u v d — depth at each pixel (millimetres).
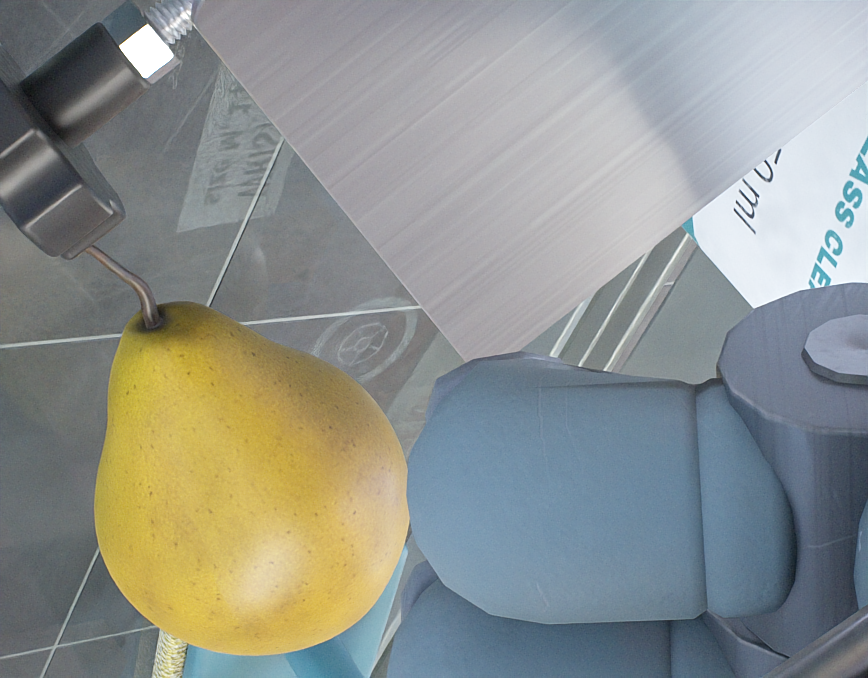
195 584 392
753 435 115
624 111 268
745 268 410
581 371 120
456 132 252
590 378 119
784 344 119
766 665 128
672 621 132
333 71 232
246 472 385
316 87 232
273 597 393
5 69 275
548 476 116
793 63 282
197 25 215
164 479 387
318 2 222
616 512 115
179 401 382
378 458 401
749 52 274
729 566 116
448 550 119
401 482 407
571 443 116
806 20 276
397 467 407
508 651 131
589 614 120
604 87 262
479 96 249
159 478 387
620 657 131
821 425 111
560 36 250
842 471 112
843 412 112
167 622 404
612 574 117
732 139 288
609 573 117
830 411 112
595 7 249
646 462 115
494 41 243
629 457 115
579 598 118
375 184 251
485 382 120
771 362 117
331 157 243
